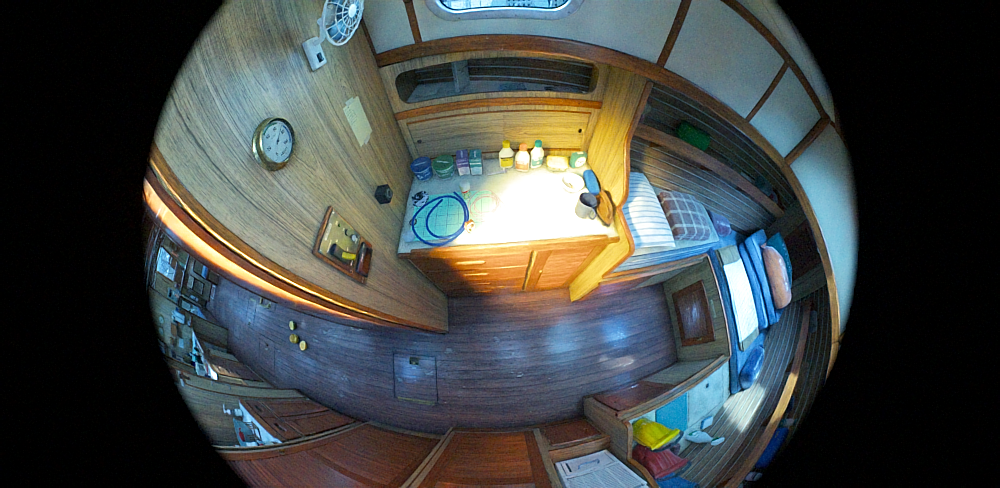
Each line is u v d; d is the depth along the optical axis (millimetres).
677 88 403
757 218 825
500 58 828
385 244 712
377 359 1269
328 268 398
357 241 515
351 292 477
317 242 356
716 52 213
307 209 337
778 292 437
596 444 621
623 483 271
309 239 341
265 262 206
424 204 905
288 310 1396
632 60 403
